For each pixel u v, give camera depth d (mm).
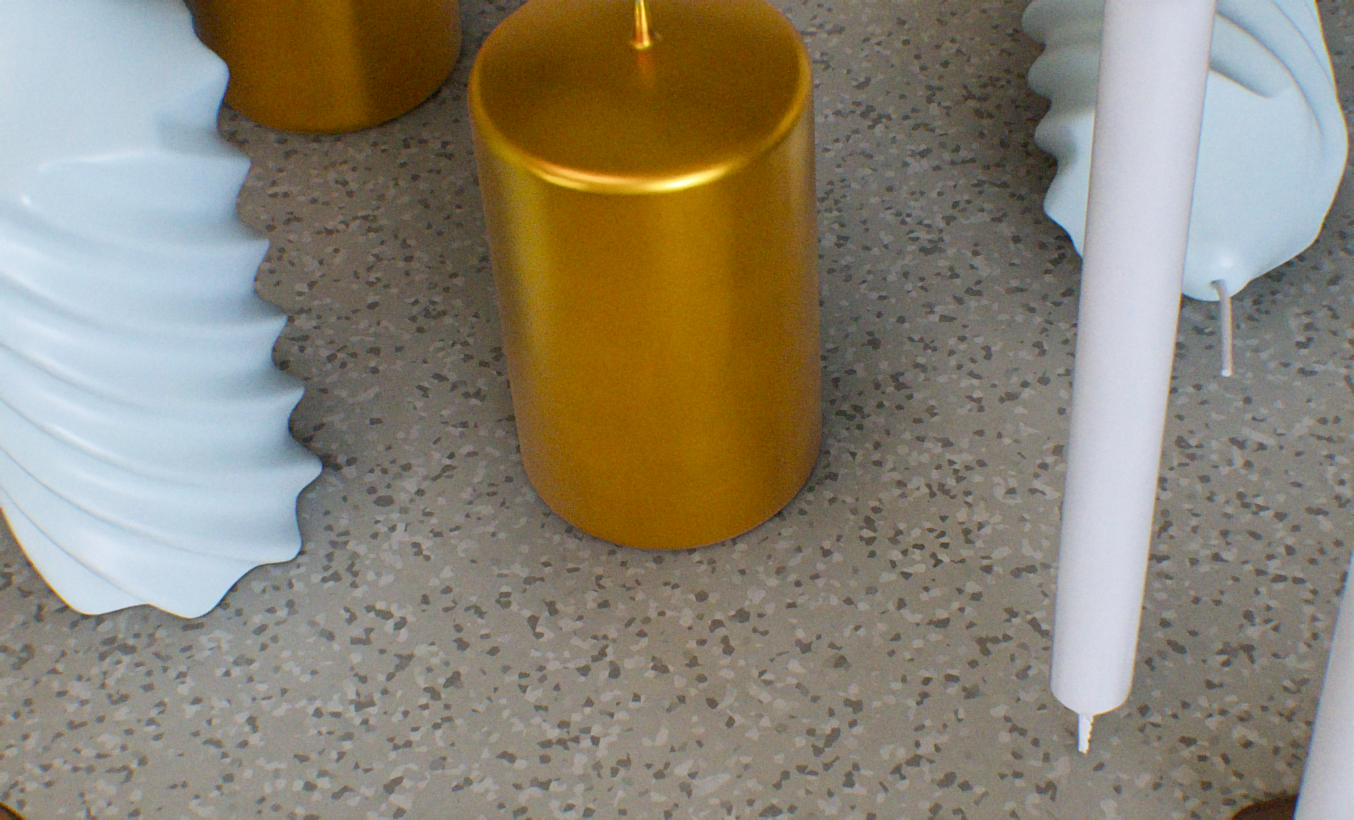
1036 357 571
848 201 612
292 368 582
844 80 645
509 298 502
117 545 516
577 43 480
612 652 518
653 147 462
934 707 504
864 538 536
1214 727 497
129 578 518
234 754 505
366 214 618
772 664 514
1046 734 498
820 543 536
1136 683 505
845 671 512
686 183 461
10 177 440
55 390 483
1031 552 531
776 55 479
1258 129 534
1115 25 358
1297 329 573
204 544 515
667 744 501
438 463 558
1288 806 471
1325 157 546
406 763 501
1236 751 492
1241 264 533
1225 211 533
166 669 521
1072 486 432
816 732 501
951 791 490
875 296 588
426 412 570
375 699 513
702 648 518
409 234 612
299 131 639
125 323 467
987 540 534
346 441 565
